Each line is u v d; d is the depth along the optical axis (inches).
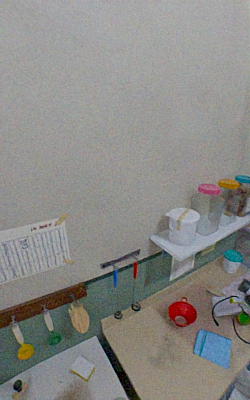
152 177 32.65
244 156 46.93
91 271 32.06
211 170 40.84
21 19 16.96
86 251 30.27
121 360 31.92
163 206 36.22
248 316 36.02
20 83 18.80
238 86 37.68
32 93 19.76
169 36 25.93
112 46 22.43
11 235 23.26
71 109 22.60
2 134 19.50
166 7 24.22
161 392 27.34
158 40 25.28
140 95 26.76
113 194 29.66
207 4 27.49
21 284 25.97
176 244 33.89
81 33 20.13
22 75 18.64
